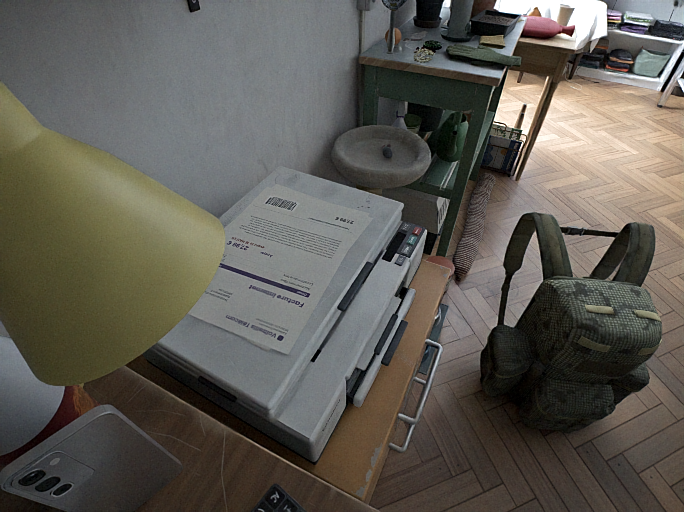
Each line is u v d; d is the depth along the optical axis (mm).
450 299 1430
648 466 994
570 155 2190
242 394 416
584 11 2749
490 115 1679
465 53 1042
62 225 146
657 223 1743
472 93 1028
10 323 157
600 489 959
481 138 1524
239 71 678
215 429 391
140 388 423
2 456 248
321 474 482
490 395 1098
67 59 409
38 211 143
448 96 1064
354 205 654
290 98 862
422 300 686
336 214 633
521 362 964
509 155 1945
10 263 142
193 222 196
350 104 1187
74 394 296
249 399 413
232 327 474
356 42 1082
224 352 451
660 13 2807
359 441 512
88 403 315
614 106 2710
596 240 1659
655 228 1717
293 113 895
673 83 2582
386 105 1522
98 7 419
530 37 1575
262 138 813
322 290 516
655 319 792
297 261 556
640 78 2959
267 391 415
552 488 967
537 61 1580
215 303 501
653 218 1770
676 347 1262
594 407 906
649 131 2429
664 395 1140
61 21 389
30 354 164
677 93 2873
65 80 414
